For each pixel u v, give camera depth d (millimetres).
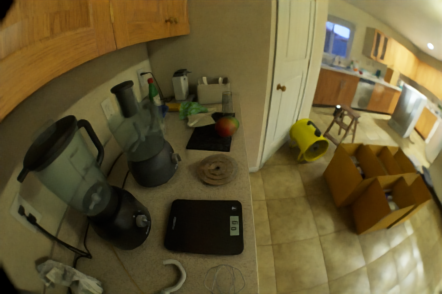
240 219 411
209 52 905
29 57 52
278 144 1866
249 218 429
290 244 1077
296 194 1457
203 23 771
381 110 2757
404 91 1835
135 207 339
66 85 311
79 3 95
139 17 291
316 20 1143
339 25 2065
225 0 670
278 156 1879
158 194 491
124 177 541
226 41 857
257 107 1185
